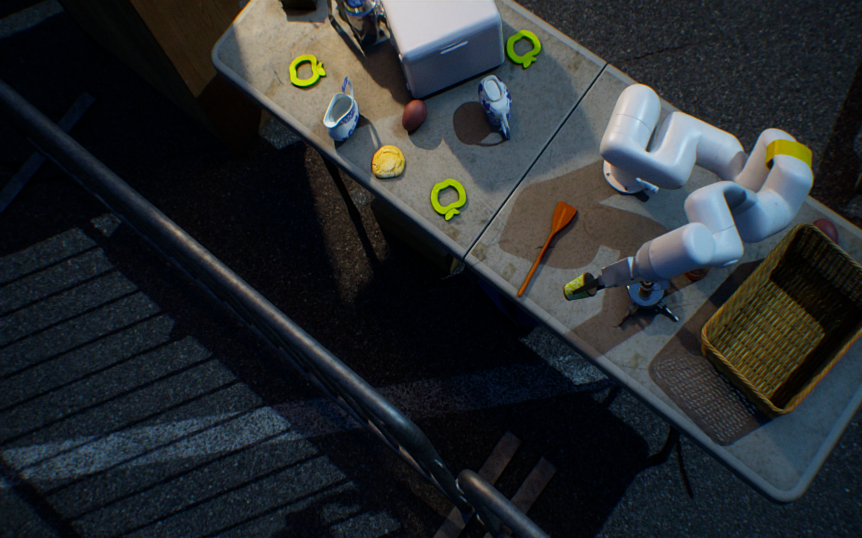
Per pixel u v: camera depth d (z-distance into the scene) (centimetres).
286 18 273.8
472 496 211.6
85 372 330.7
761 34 334.0
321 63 267.0
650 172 215.8
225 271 213.8
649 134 218.2
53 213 350.7
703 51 335.0
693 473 294.1
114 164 353.3
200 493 312.8
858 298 226.0
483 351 314.1
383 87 263.0
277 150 346.0
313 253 332.3
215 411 320.3
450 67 251.1
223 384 322.7
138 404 324.7
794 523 286.0
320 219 335.7
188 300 333.4
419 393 312.8
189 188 346.2
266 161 345.3
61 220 349.4
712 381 228.0
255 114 341.3
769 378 225.7
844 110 321.8
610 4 345.3
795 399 215.5
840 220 235.2
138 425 322.5
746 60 331.8
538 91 256.4
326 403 316.0
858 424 291.8
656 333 233.1
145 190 348.4
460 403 310.0
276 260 333.4
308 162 342.9
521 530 189.0
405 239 323.7
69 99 364.3
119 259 341.6
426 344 317.3
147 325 332.7
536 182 248.8
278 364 322.2
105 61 367.2
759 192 200.5
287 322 208.3
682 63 334.7
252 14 275.7
